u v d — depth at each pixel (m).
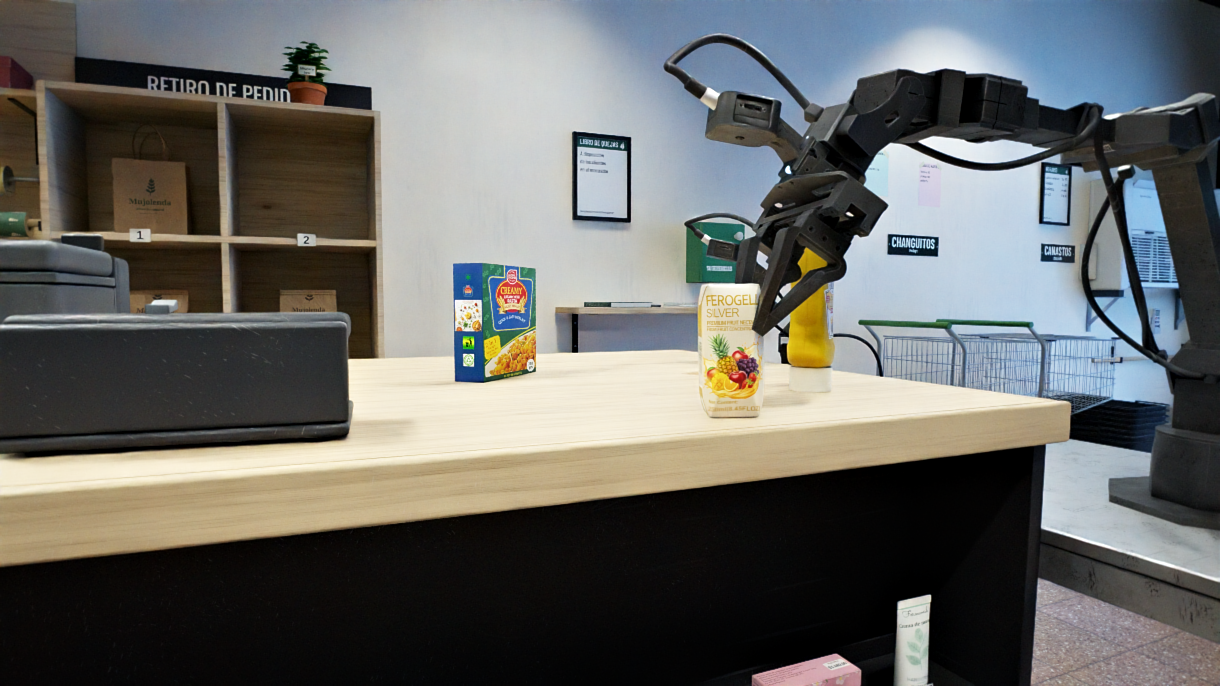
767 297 0.494
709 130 0.516
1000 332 3.611
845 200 0.454
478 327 0.738
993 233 3.539
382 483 0.375
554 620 0.575
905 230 3.296
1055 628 2.153
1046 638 2.089
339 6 2.254
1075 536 0.642
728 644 0.647
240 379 0.405
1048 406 0.591
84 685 0.444
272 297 2.225
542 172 2.568
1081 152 0.624
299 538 0.492
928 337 3.262
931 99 0.520
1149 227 3.765
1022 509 0.619
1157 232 3.798
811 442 0.489
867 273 3.220
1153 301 4.145
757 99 0.496
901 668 0.616
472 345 0.742
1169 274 3.872
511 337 0.797
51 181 1.722
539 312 2.602
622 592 0.598
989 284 3.553
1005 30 3.479
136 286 2.073
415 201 2.395
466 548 0.541
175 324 0.394
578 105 2.605
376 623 0.517
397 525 0.518
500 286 0.769
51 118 1.727
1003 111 0.518
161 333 0.390
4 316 0.532
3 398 0.367
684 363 0.987
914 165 3.291
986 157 3.482
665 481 0.444
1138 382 4.139
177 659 0.465
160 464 0.364
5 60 1.751
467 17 2.420
